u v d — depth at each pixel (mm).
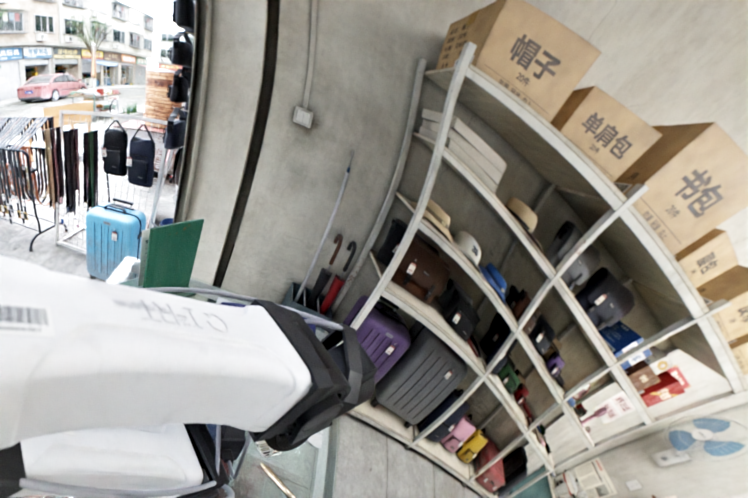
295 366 139
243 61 696
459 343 758
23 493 185
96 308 107
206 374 121
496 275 418
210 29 610
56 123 3474
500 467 802
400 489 1237
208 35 627
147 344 108
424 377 1066
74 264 2325
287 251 1423
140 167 1552
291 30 467
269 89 895
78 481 193
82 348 96
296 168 1065
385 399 1341
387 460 1351
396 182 742
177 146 1163
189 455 257
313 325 489
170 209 2943
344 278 1325
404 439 1335
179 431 269
